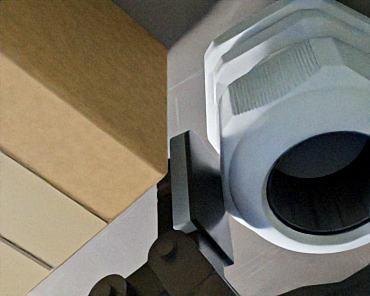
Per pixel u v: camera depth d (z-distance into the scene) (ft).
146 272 0.559
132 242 0.880
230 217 0.860
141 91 0.594
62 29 0.556
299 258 0.904
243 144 0.562
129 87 0.581
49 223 0.557
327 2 0.643
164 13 0.700
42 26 0.532
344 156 0.703
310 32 0.628
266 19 0.650
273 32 0.635
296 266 0.912
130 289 0.540
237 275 0.919
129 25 0.677
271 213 0.589
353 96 0.536
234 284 0.928
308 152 0.735
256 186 0.566
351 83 0.543
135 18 0.702
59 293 0.930
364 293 0.429
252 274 0.918
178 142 0.630
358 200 0.623
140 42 0.669
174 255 0.531
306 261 0.907
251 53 0.639
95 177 0.533
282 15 0.648
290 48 0.598
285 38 0.631
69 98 0.494
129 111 0.550
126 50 0.629
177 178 0.597
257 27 0.655
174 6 0.696
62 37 0.546
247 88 0.589
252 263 0.907
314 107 0.534
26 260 0.580
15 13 0.513
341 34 0.630
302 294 0.456
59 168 0.527
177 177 0.597
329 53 0.564
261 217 0.585
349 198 0.633
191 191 0.576
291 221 0.604
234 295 0.455
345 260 0.908
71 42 0.553
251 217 0.590
